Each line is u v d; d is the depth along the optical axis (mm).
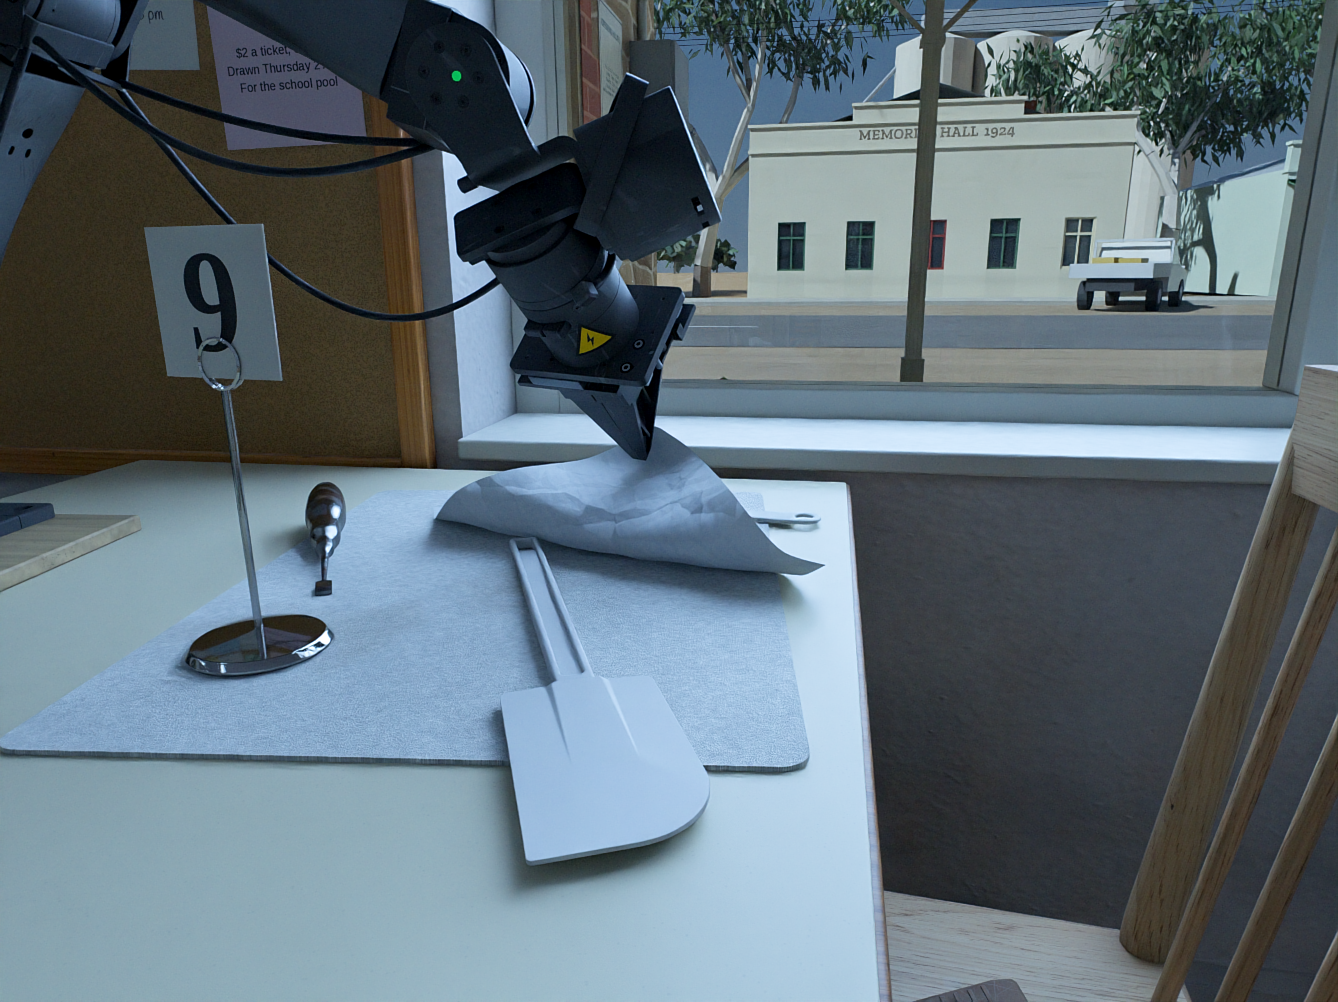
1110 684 853
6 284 942
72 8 474
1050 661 858
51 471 979
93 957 253
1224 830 545
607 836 293
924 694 890
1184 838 598
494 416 990
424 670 428
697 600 516
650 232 466
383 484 816
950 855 932
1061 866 912
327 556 576
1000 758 893
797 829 308
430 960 251
